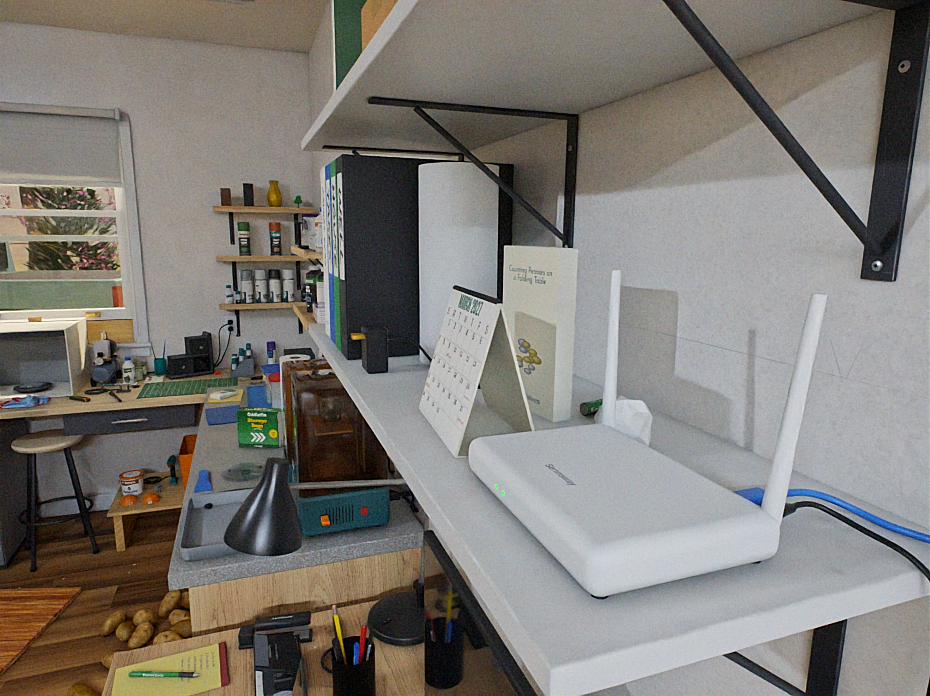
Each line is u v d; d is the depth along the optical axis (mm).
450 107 724
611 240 725
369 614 1357
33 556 2853
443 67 562
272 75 3391
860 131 429
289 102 3446
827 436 467
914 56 389
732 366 555
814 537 386
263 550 1042
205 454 2058
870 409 433
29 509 3006
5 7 2767
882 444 426
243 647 1265
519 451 443
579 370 813
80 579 2797
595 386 758
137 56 3155
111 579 2799
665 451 535
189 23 2959
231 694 1144
